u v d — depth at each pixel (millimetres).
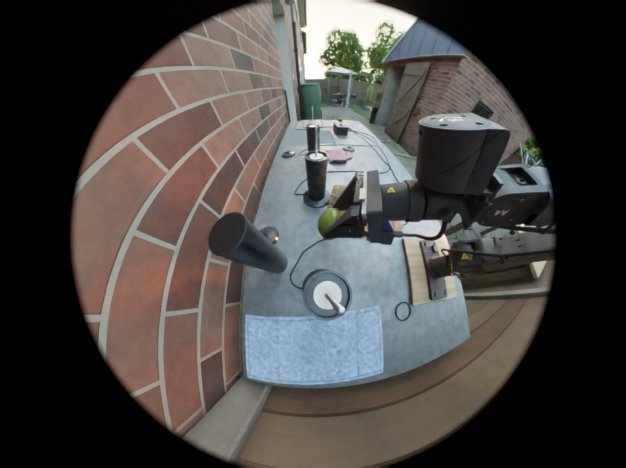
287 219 349
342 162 469
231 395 116
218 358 151
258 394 138
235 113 225
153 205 89
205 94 113
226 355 176
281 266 250
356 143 583
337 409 121
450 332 171
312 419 99
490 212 56
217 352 156
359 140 609
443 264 198
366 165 470
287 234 327
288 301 251
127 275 52
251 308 243
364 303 242
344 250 301
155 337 62
